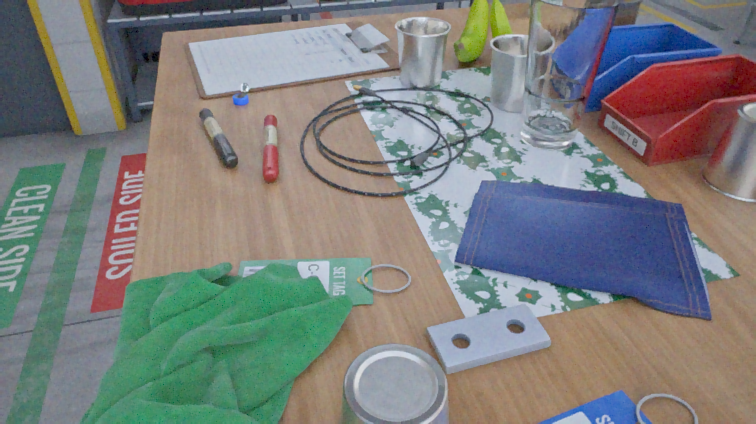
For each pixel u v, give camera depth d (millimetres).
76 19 2191
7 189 2131
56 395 1406
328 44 950
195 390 402
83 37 2234
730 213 579
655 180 628
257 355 423
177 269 512
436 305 476
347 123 736
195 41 970
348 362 429
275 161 631
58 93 2401
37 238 1897
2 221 1972
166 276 500
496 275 504
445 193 607
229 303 448
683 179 630
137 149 2368
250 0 2391
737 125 582
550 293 486
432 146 679
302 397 404
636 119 736
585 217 565
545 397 404
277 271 480
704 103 757
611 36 817
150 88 2639
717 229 558
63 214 2006
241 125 731
